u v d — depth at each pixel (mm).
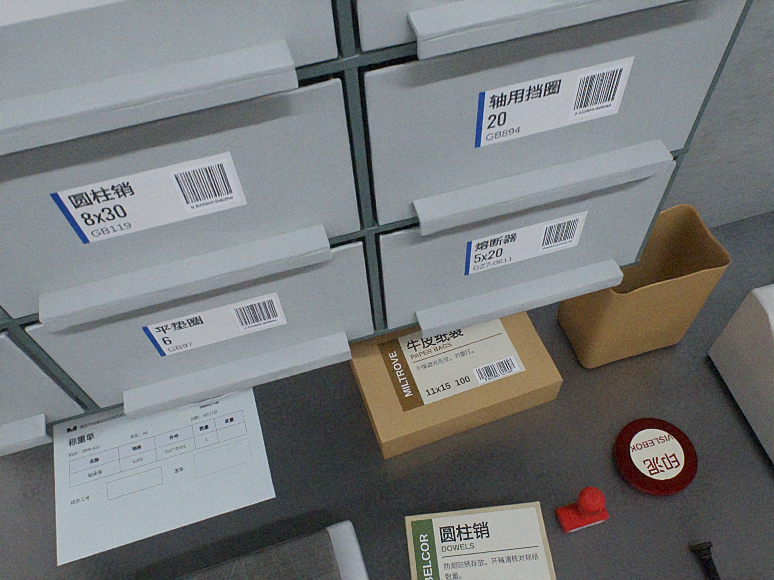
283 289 402
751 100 646
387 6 270
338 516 651
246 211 341
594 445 678
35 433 429
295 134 310
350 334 466
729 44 345
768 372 624
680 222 673
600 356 699
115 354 408
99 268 344
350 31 277
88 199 305
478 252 428
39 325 368
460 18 270
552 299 473
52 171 288
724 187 757
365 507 655
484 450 680
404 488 663
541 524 589
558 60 318
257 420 709
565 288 470
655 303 636
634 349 712
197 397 444
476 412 661
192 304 389
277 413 713
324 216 360
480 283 460
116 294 345
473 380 674
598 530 633
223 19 255
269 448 693
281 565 519
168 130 288
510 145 356
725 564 611
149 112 260
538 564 571
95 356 404
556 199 379
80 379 418
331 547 526
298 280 399
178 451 694
